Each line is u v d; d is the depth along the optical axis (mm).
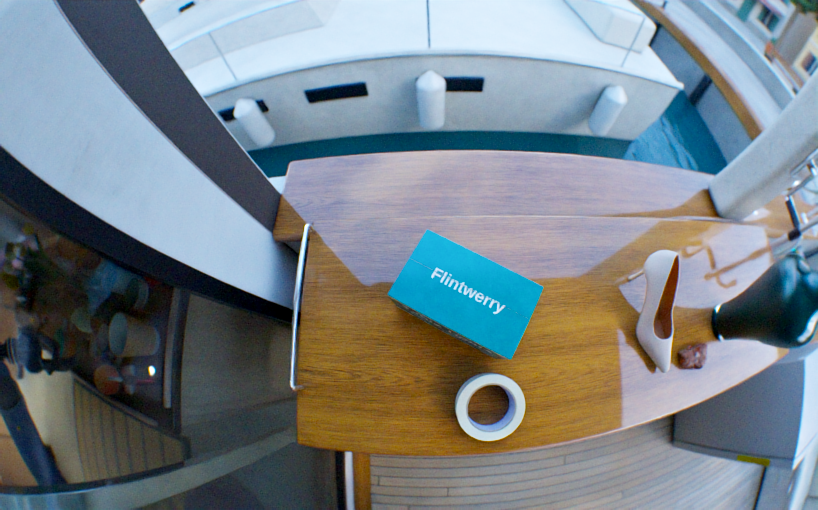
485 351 438
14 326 1096
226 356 688
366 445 421
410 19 2175
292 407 1208
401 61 2004
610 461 1012
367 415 440
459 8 2252
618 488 943
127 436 1070
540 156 680
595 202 627
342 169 692
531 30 2064
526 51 1855
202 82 2128
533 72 2048
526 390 442
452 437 421
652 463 962
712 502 726
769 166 353
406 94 2353
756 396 534
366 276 528
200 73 2223
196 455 1084
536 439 409
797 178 287
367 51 1978
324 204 658
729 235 512
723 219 592
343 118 2652
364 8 2357
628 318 469
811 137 185
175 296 514
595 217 549
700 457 900
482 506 999
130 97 216
